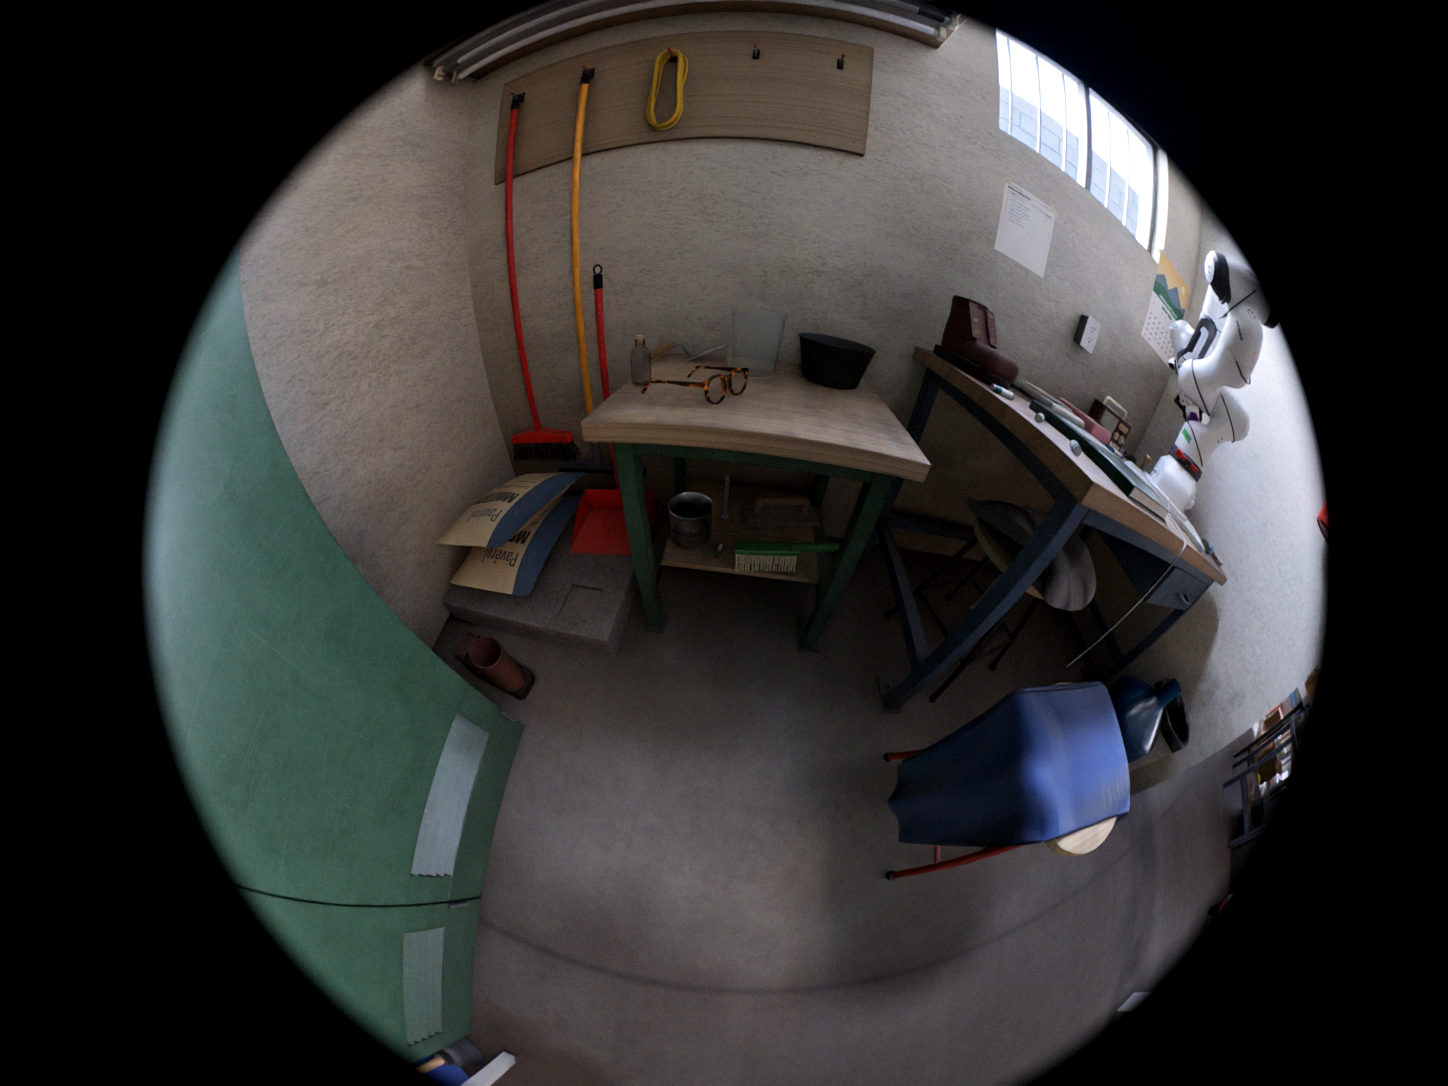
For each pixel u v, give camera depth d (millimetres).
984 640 667
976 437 864
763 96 229
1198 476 232
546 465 1116
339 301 201
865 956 355
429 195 233
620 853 523
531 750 649
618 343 790
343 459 388
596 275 575
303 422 242
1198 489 352
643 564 730
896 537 1218
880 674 876
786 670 874
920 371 759
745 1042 194
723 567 820
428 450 678
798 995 295
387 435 512
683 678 837
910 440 506
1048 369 622
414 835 235
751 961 366
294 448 236
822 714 792
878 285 608
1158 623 552
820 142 326
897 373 778
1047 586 463
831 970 339
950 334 561
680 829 580
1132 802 419
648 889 474
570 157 339
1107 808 200
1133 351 415
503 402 918
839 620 998
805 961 362
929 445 922
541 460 1032
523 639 855
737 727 759
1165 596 370
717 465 1079
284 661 109
